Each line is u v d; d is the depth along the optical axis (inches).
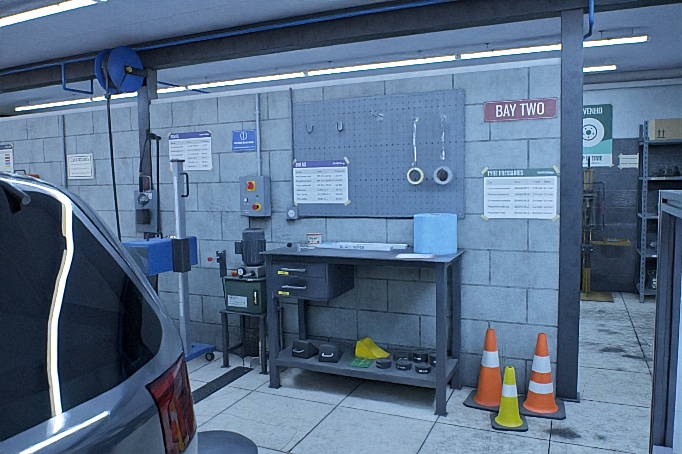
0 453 28.12
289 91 145.93
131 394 37.89
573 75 116.91
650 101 224.06
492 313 129.18
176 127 164.45
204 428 113.33
